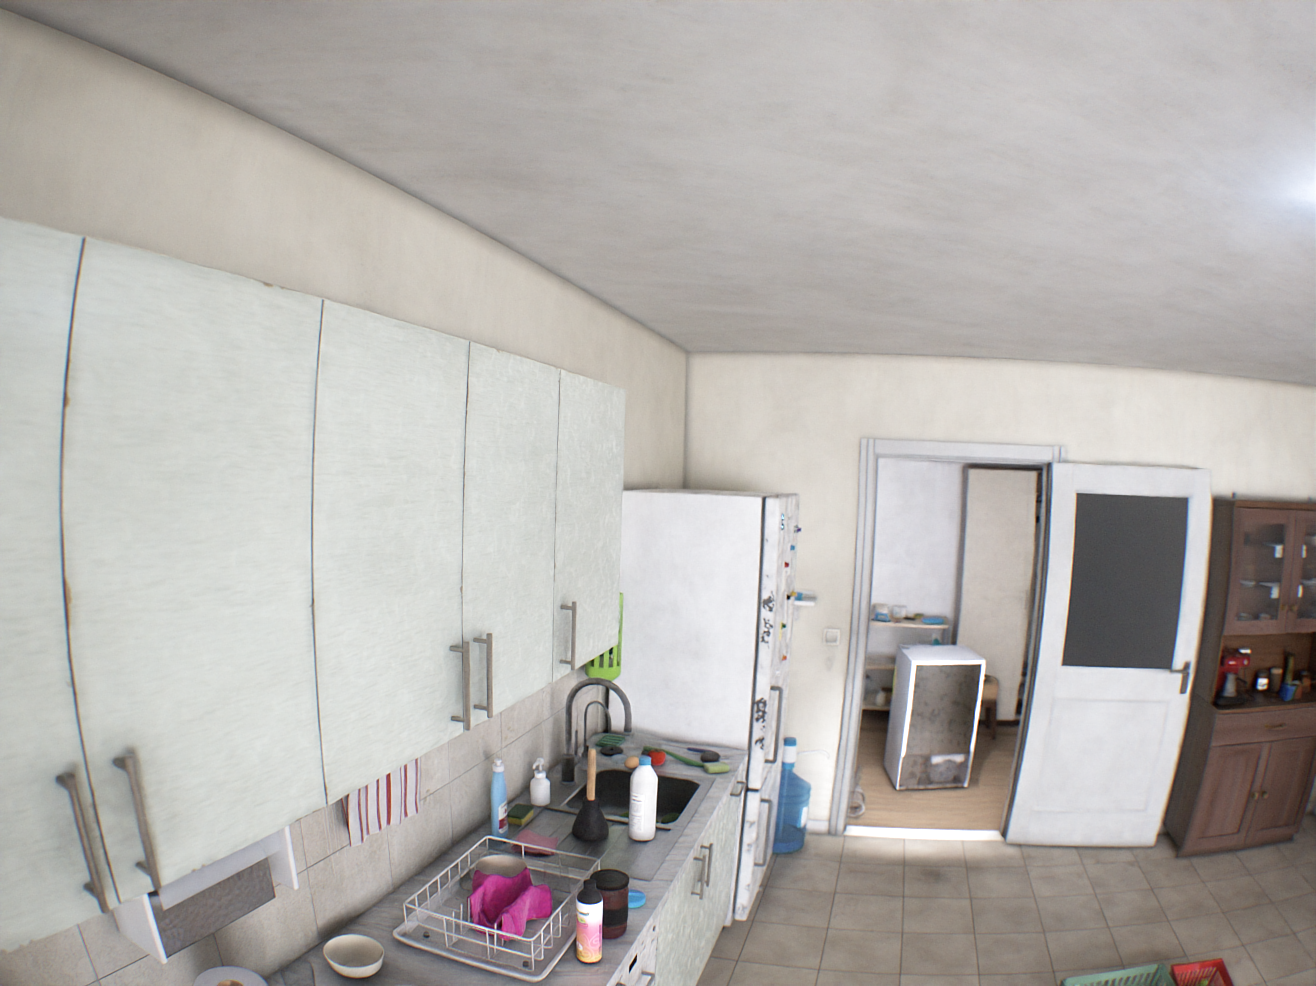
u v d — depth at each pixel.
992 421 3.575
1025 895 2.893
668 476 3.804
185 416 0.743
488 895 1.560
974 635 5.526
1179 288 1.846
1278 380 2.970
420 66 1.043
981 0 0.755
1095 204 1.375
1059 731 3.372
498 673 1.480
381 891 1.590
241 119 1.121
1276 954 1.730
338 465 1.012
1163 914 2.397
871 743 5.290
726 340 3.638
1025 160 1.236
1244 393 3.079
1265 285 1.595
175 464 0.732
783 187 1.571
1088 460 3.410
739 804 2.836
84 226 0.848
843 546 3.825
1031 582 5.726
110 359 0.633
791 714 3.909
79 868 0.550
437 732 1.264
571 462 1.797
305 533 0.950
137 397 0.674
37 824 0.511
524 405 1.555
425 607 1.232
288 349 0.900
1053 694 3.395
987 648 5.490
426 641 1.235
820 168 1.441
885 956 2.583
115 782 0.623
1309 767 2.565
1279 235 1.220
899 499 6.108
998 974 2.305
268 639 0.879
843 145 1.312
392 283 1.629
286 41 0.908
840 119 1.200
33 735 0.528
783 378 3.913
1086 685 3.314
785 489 3.917
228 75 0.978
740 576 2.835
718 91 1.138
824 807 3.848
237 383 0.819
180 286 0.716
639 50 1.012
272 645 0.886
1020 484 5.409
